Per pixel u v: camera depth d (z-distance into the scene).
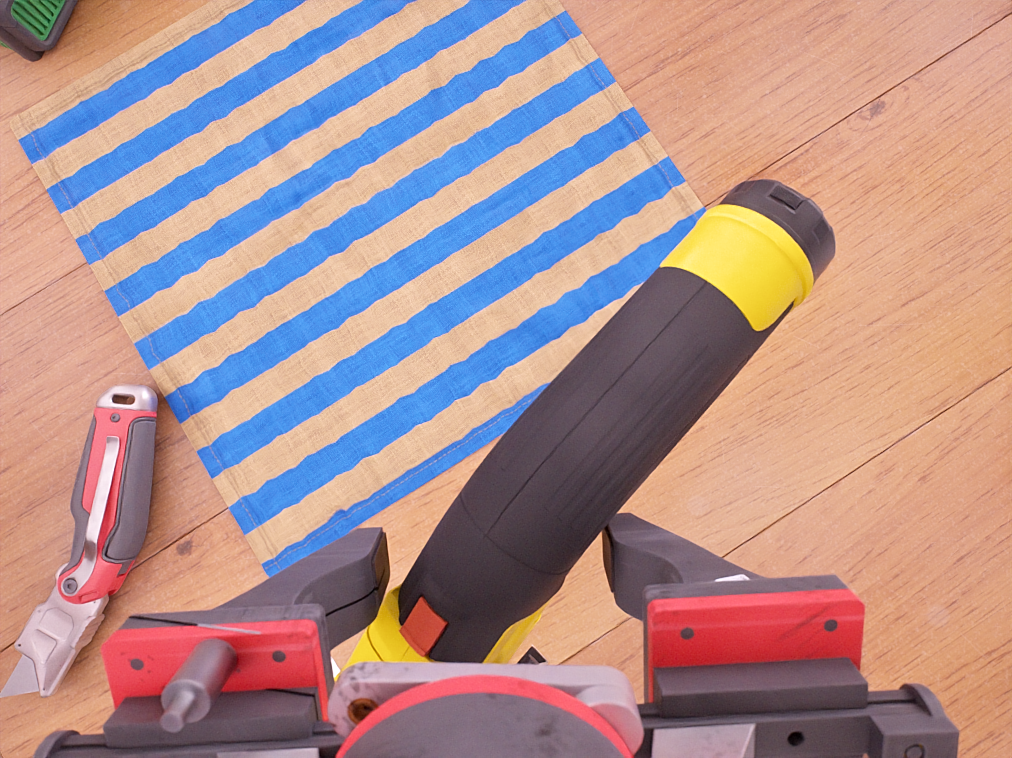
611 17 0.369
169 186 0.363
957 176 0.353
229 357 0.351
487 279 0.353
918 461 0.337
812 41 0.364
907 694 0.130
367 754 0.100
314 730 0.130
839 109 0.359
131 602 0.339
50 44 0.370
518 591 0.179
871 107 0.359
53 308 0.358
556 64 0.365
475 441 0.343
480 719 0.099
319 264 0.356
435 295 0.352
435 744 0.095
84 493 0.325
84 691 0.334
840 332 0.345
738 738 0.123
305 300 0.354
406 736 0.098
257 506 0.342
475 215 0.357
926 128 0.357
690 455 0.340
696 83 0.363
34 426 0.351
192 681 0.120
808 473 0.337
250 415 0.347
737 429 0.341
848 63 0.362
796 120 0.359
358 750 0.103
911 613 0.328
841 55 0.363
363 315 0.352
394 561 0.338
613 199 0.356
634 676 0.328
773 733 0.126
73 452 0.349
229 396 0.349
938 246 0.349
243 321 0.353
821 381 0.343
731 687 0.127
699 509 0.337
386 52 0.369
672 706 0.127
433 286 0.353
